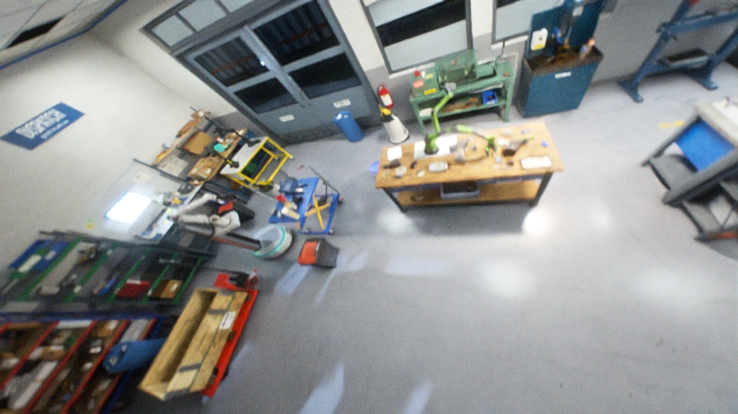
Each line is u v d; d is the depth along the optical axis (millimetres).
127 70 3554
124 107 3474
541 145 1995
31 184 2659
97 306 3011
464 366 1915
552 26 2572
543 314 1937
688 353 1550
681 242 1903
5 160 2525
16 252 2524
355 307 2534
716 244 1822
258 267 3402
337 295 2694
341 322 2490
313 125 4729
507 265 2255
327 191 3892
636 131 2613
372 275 2691
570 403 1599
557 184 2566
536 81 2749
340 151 4478
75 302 2571
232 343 2630
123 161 3397
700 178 1737
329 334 2458
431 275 2453
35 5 1725
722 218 1759
